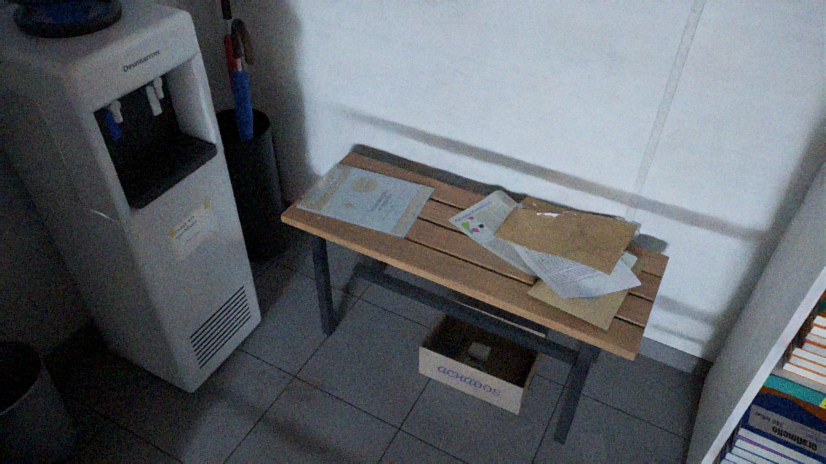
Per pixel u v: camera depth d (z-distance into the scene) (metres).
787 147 1.314
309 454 1.601
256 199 1.951
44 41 1.152
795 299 1.099
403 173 1.762
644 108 1.410
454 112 1.670
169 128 1.463
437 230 1.581
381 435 1.642
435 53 1.591
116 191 1.254
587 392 1.747
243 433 1.644
